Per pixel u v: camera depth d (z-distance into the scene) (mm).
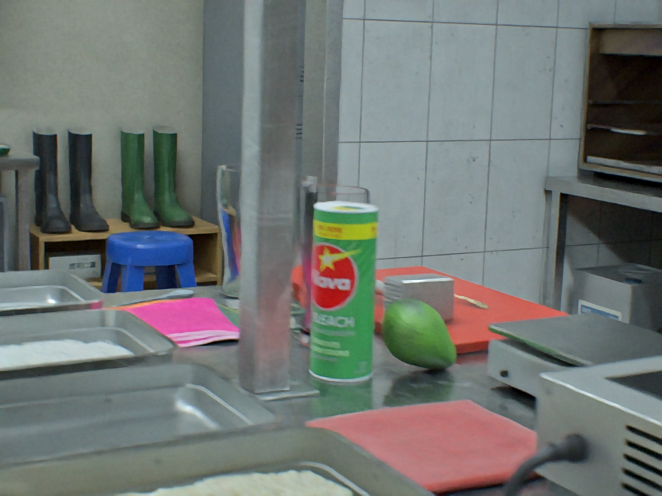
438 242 3061
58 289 1494
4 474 771
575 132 3219
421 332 1209
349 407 1120
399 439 1015
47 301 1493
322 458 872
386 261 2994
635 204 2870
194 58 4454
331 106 2837
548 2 3104
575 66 3181
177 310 1425
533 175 3174
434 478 916
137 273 3850
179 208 4304
